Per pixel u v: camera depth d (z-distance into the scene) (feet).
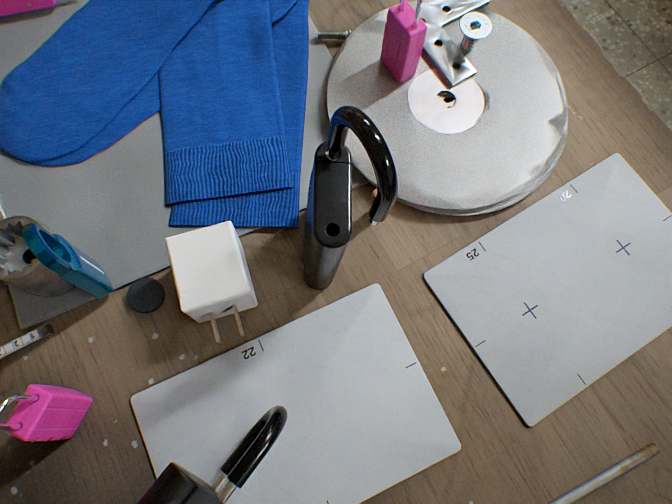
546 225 1.067
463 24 1.107
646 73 4.437
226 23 1.182
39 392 0.823
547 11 1.237
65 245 0.884
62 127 1.109
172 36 1.165
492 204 1.057
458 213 1.060
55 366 0.983
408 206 1.085
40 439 0.841
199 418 0.950
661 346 1.001
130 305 1.002
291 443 0.939
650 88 4.393
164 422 0.948
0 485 0.921
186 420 0.949
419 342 1.001
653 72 4.440
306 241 0.967
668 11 4.633
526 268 1.040
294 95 1.144
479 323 1.006
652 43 4.530
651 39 4.542
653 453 0.926
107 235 1.052
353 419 0.952
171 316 1.013
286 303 1.022
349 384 0.970
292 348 0.989
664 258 1.048
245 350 0.987
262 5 1.196
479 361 0.991
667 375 0.985
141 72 1.149
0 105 1.127
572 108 1.158
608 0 4.666
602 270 1.039
